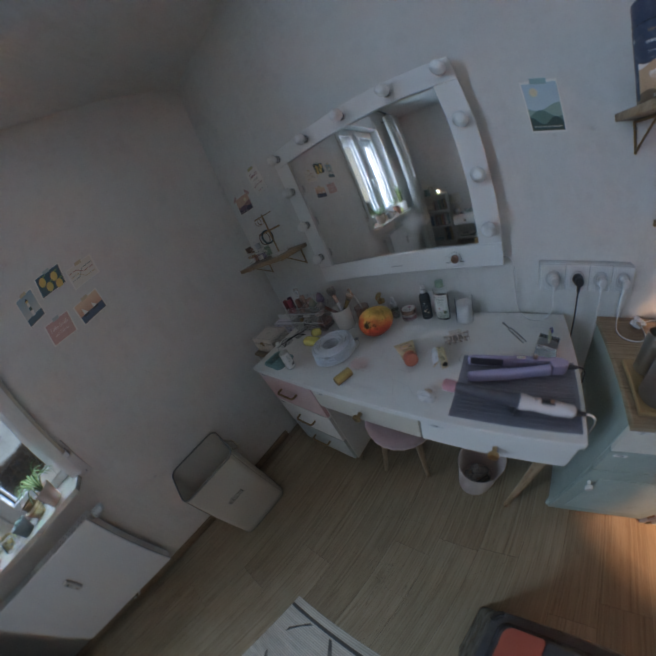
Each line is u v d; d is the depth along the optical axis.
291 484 1.219
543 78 0.178
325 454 1.332
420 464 1.035
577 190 0.304
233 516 0.915
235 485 0.940
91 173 0.562
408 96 0.401
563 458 0.292
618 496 0.232
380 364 0.728
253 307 1.353
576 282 0.397
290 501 1.118
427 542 0.687
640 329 0.272
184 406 1.045
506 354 0.524
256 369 1.035
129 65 0.365
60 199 0.479
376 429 0.860
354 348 0.836
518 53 0.169
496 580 0.401
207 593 0.649
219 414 1.199
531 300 0.583
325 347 0.889
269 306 1.440
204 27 0.379
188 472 1.006
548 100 0.209
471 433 0.439
